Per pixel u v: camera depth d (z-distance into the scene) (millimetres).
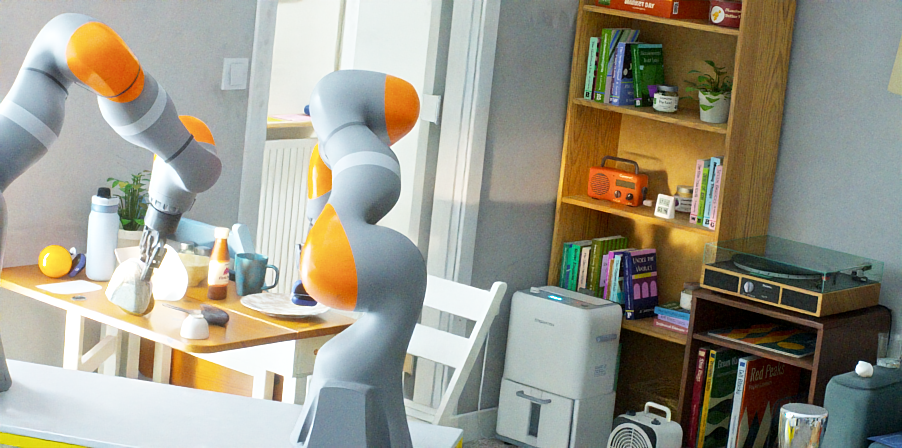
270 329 4794
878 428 5504
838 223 6448
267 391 5157
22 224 5174
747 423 6305
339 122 4237
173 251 5001
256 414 4305
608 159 6913
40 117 4224
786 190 6561
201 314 4764
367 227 4062
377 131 4322
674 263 6829
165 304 4790
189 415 4246
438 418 5183
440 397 6554
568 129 6721
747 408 6287
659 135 6831
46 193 5214
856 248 6412
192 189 4552
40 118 4224
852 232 6417
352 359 4053
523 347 6591
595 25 6719
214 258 5004
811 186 6501
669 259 6840
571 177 6780
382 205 4165
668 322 6607
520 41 6507
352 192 4121
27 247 5200
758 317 6590
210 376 5333
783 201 6571
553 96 6686
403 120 4316
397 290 4035
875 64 6322
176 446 4029
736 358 6406
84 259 5088
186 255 5220
